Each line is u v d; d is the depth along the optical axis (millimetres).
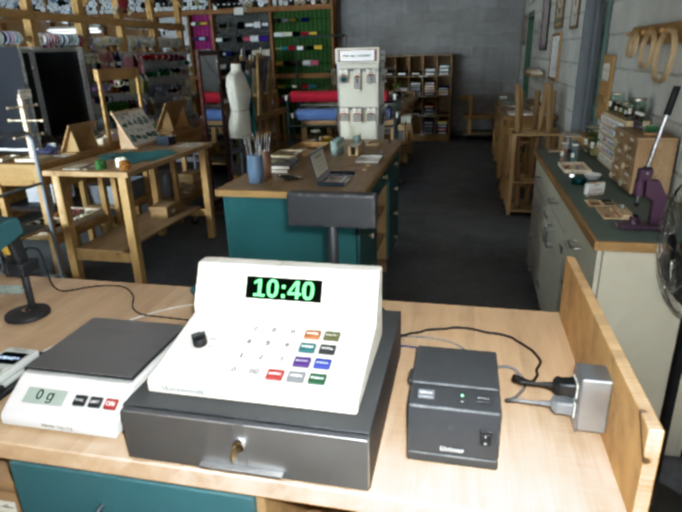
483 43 9880
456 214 5496
